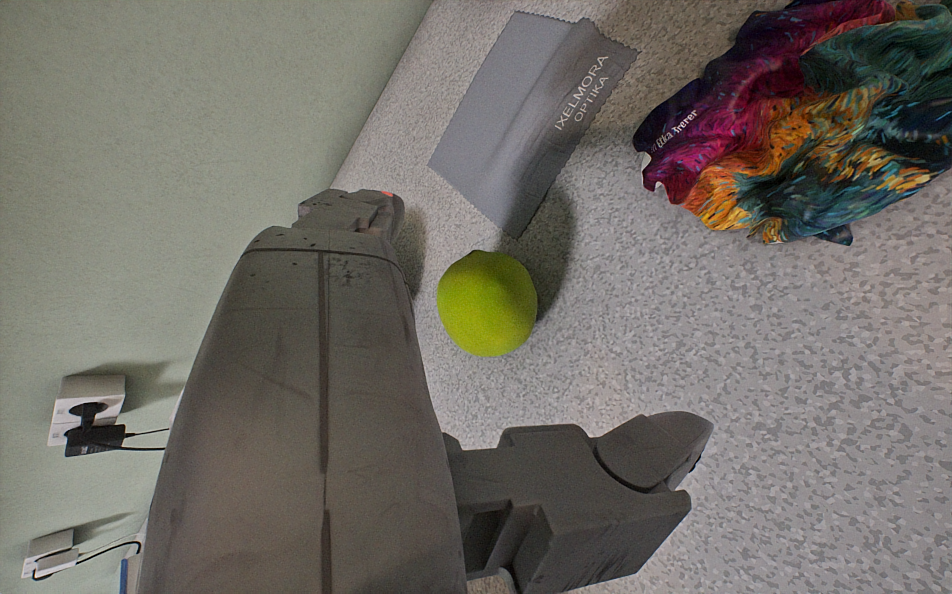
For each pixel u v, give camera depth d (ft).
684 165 0.603
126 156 1.117
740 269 0.540
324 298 0.179
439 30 1.135
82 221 1.195
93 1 0.858
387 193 0.501
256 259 0.195
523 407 0.759
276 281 0.181
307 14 1.064
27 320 1.356
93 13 0.872
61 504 2.376
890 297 0.437
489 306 0.614
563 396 0.702
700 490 0.538
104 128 1.042
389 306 0.196
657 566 0.562
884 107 0.424
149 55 0.972
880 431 0.429
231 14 0.987
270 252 0.204
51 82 0.925
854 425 0.444
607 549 0.217
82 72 0.937
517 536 0.215
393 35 1.213
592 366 0.672
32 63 0.886
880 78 0.390
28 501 2.187
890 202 0.409
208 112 1.132
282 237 0.224
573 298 0.715
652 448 0.264
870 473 0.430
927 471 0.403
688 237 0.592
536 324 0.763
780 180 0.508
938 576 0.389
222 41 1.021
